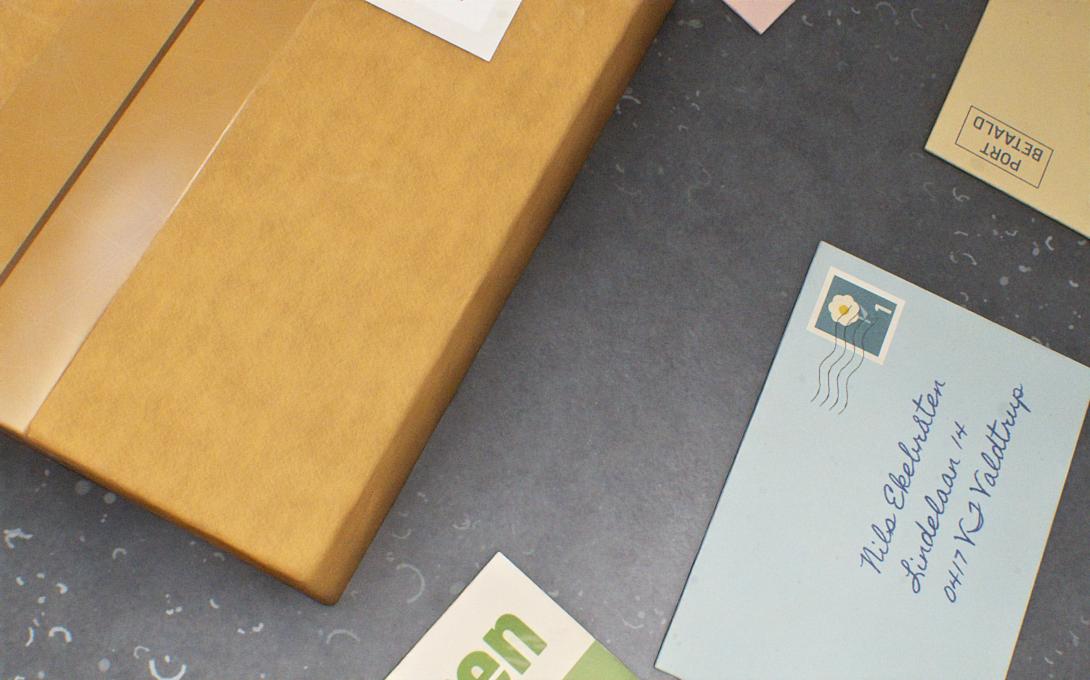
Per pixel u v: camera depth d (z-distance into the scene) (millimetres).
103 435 267
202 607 366
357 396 279
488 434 394
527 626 379
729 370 413
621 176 423
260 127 290
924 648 400
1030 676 406
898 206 439
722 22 444
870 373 419
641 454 401
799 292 424
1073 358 436
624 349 408
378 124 295
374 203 290
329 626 371
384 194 291
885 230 436
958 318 430
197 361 275
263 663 365
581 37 310
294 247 285
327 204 288
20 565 360
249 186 286
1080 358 437
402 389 281
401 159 294
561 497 393
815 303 422
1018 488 419
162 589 365
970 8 464
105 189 280
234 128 289
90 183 280
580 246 414
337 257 286
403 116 297
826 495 406
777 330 419
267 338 278
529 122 302
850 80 448
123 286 276
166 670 360
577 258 413
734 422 409
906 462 414
